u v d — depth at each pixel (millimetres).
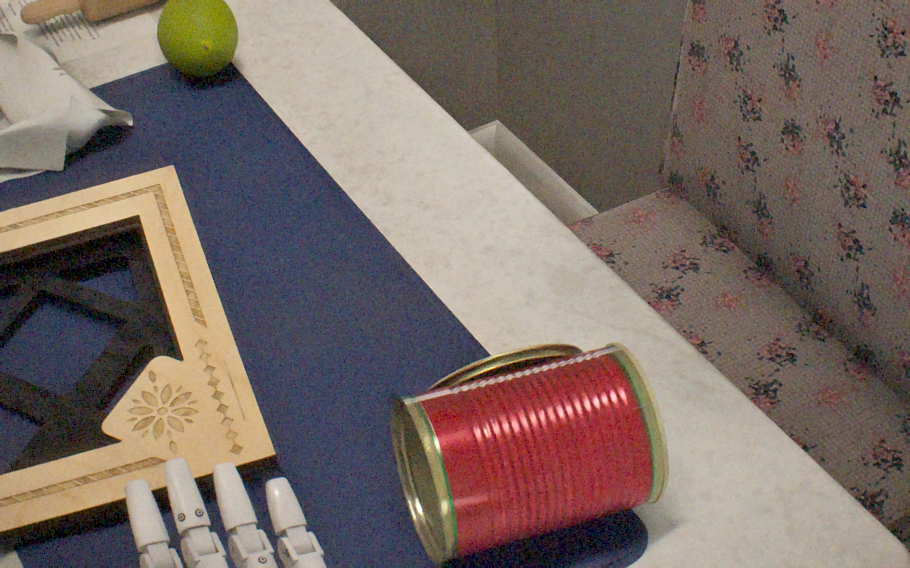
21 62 1030
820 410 1213
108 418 798
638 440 717
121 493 756
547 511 711
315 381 852
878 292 1223
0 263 910
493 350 872
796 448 799
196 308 862
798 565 732
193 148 1039
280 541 624
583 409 718
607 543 749
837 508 761
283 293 915
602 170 2007
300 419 827
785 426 1199
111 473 767
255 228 966
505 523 705
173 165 967
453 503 692
